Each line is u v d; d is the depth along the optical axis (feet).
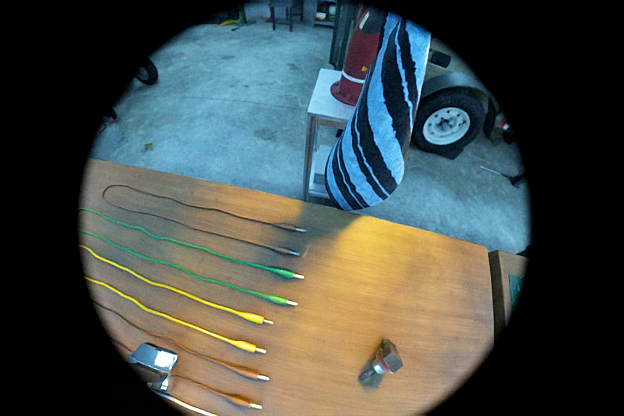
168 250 0.818
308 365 0.662
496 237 4.071
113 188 0.946
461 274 0.835
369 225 0.923
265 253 0.841
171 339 0.663
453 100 3.484
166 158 4.576
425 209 4.281
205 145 4.795
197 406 0.567
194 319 0.706
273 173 4.475
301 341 0.699
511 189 4.828
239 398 0.581
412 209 4.259
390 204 4.280
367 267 0.836
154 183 0.969
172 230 0.860
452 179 4.757
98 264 0.759
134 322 0.673
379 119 0.604
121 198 0.920
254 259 0.827
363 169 0.807
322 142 4.990
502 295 0.800
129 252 0.799
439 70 3.487
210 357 0.651
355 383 0.637
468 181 4.782
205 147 4.764
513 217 4.376
